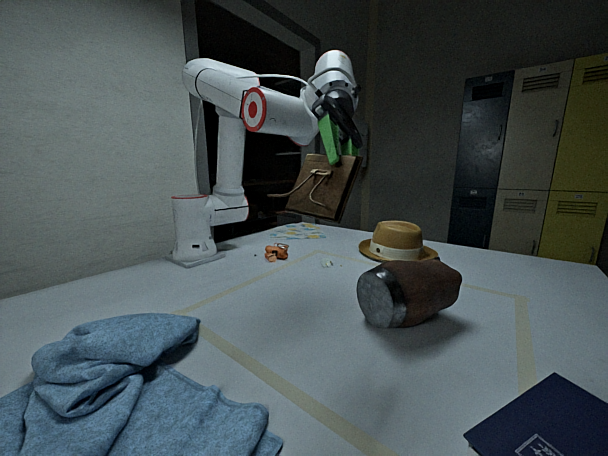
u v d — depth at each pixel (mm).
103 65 1055
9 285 920
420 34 2549
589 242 1768
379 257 918
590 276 748
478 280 729
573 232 1808
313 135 589
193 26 1313
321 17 2153
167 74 1254
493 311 571
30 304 620
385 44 2758
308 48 2160
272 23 1785
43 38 914
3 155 873
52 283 1011
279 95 493
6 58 853
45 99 936
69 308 600
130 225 1204
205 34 3598
